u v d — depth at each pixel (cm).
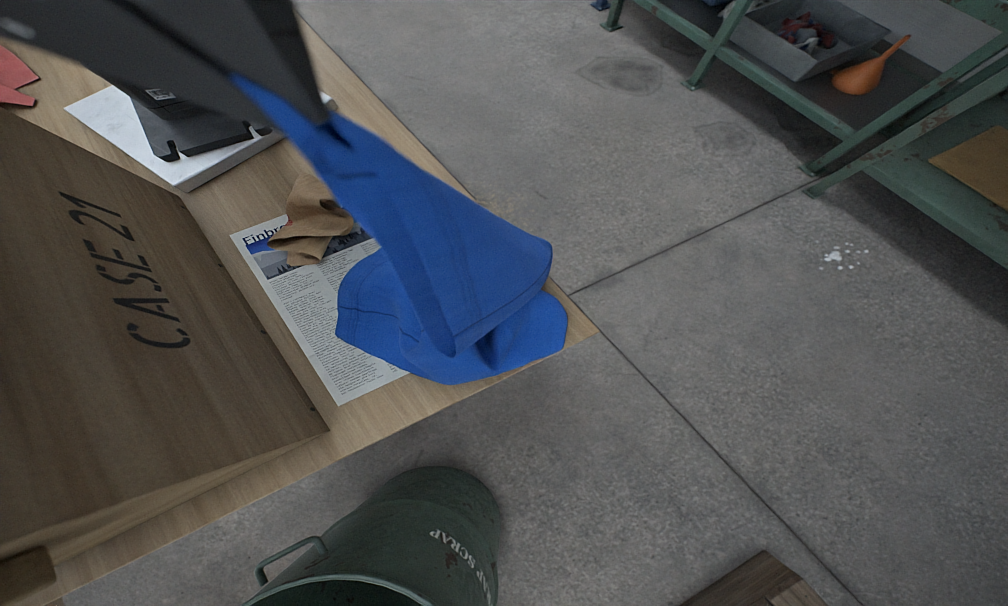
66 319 16.5
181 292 24.9
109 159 37.3
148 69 6.7
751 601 73.1
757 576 78.0
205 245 32.7
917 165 100.0
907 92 112.6
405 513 61.0
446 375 23.8
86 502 12.3
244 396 22.6
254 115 7.9
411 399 28.7
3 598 11.5
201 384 20.4
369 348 29.0
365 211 10.6
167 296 23.4
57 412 13.5
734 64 119.6
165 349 20.1
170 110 34.8
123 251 23.0
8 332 14.1
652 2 128.3
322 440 27.6
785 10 120.9
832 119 108.6
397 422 28.1
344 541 51.8
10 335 14.1
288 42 6.6
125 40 6.2
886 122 97.7
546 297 28.9
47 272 17.4
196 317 24.3
